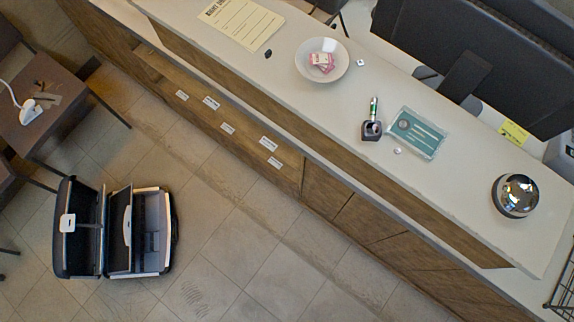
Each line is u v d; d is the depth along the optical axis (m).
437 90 0.719
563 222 0.546
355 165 0.712
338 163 0.769
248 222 1.703
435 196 0.565
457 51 0.628
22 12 1.399
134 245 1.652
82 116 1.908
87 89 1.454
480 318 1.156
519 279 0.706
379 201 0.768
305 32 0.675
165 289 1.602
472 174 0.576
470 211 0.556
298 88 0.634
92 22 1.348
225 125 1.480
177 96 1.532
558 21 0.455
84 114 1.911
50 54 1.673
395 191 0.685
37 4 1.442
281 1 0.702
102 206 1.426
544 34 0.492
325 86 0.634
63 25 1.637
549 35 0.486
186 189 1.761
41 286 1.600
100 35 1.462
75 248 1.457
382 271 1.621
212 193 1.753
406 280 1.402
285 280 1.612
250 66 0.650
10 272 1.620
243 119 1.202
